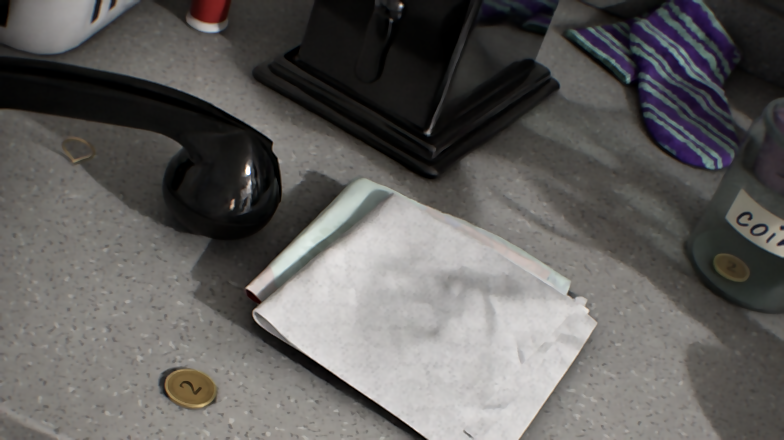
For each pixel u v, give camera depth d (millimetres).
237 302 684
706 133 926
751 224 760
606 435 685
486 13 759
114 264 680
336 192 772
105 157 741
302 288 670
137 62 818
